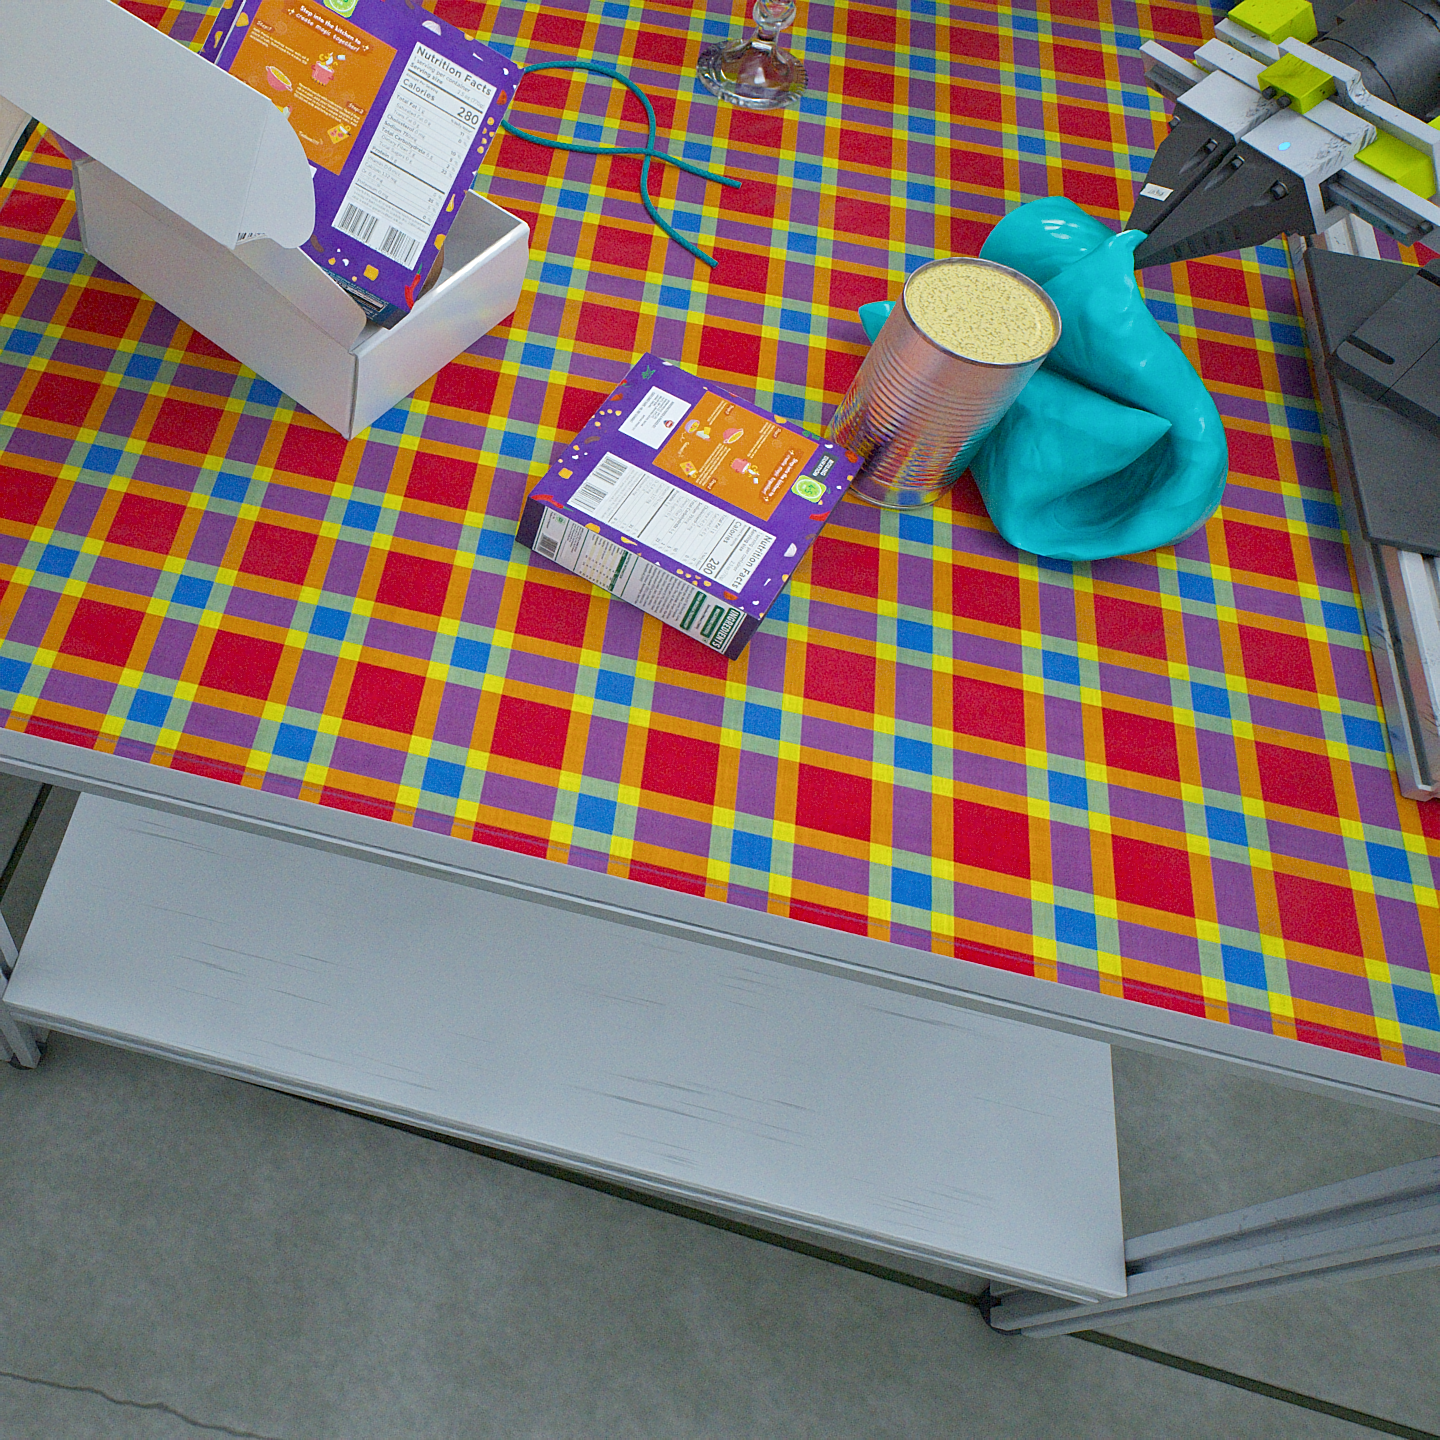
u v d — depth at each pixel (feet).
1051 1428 3.770
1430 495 2.243
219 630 2.168
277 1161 4.085
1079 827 2.028
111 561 2.234
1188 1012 1.879
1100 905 1.961
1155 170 2.131
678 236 2.688
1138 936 1.937
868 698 2.138
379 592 2.218
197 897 3.712
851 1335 3.880
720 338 2.557
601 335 2.552
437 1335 3.845
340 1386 3.769
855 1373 3.828
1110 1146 3.431
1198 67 2.157
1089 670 2.180
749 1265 3.971
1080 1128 3.453
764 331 2.571
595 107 2.922
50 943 3.628
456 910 3.716
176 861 3.767
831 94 2.972
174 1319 3.846
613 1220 4.026
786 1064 3.517
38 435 2.375
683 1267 3.963
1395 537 2.192
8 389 2.431
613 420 2.271
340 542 2.270
